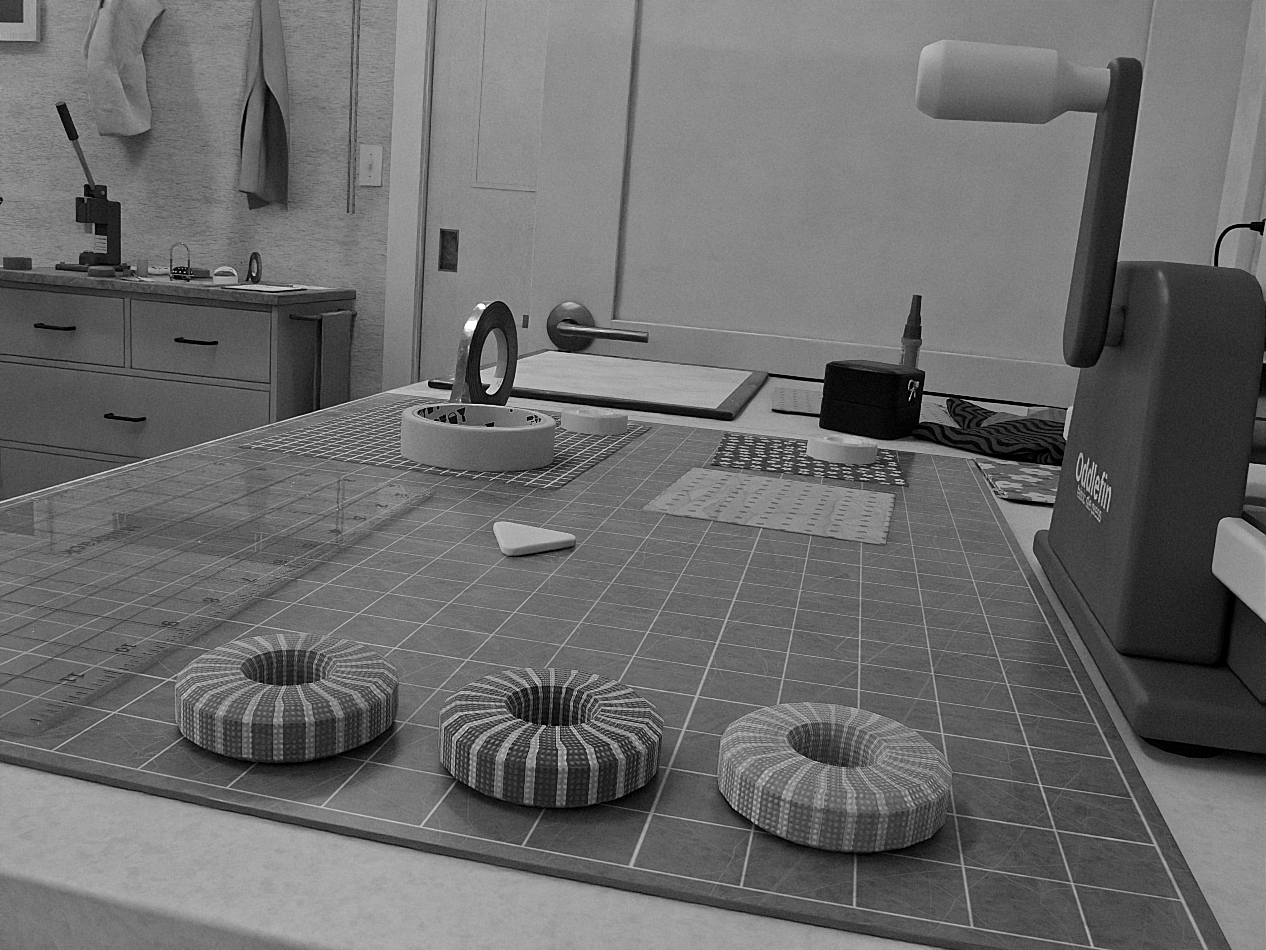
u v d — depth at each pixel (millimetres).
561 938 224
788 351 1420
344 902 229
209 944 220
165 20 3122
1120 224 390
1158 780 316
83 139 3246
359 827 254
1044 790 299
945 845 267
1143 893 251
